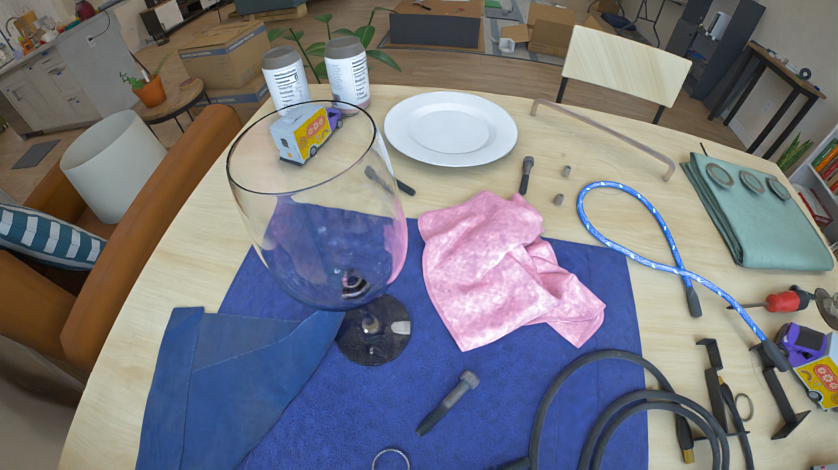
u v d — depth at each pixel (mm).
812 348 209
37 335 364
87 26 1471
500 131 452
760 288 309
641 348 271
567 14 2648
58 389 622
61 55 1349
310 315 294
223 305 297
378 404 248
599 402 244
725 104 1967
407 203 383
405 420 241
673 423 229
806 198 1162
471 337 270
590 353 271
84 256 539
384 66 2234
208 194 397
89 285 455
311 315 265
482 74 2163
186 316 288
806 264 308
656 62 685
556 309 290
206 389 243
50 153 1880
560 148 455
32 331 353
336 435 232
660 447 218
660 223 365
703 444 213
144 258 554
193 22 3963
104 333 441
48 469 233
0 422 243
